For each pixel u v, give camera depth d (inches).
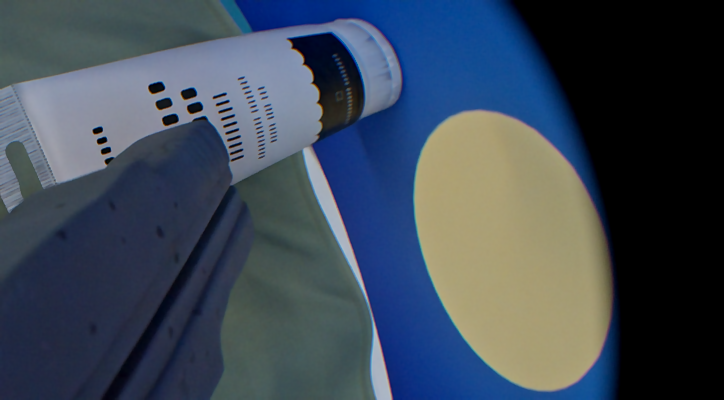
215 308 2.65
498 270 5.24
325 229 9.61
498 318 5.56
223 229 3.00
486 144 4.49
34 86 5.49
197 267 2.62
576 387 4.03
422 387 8.37
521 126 3.69
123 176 2.16
